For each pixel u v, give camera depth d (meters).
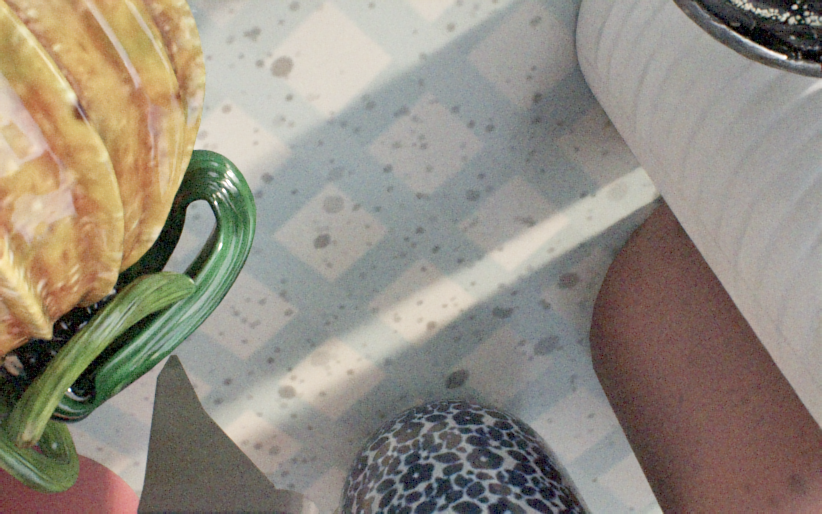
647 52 0.284
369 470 0.360
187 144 0.255
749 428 0.296
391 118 0.333
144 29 0.220
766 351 0.304
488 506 0.327
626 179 0.357
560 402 0.402
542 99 0.338
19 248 0.208
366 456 0.367
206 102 0.321
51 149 0.207
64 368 0.237
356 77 0.324
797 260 0.219
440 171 0.345
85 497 0.365
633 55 0.290
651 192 0.361
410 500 0.337
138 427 0.378
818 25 0.179
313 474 0.401
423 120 0.335
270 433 0.388
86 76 0.213
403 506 0.337
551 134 0.344
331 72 0.322
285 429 0.388
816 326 0.214
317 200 0.343
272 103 0.325
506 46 0.327
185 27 0.246
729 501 0.296
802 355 0.218
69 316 0.244
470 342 0.381
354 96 0.327
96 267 0.229
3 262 0.201
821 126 0.228
